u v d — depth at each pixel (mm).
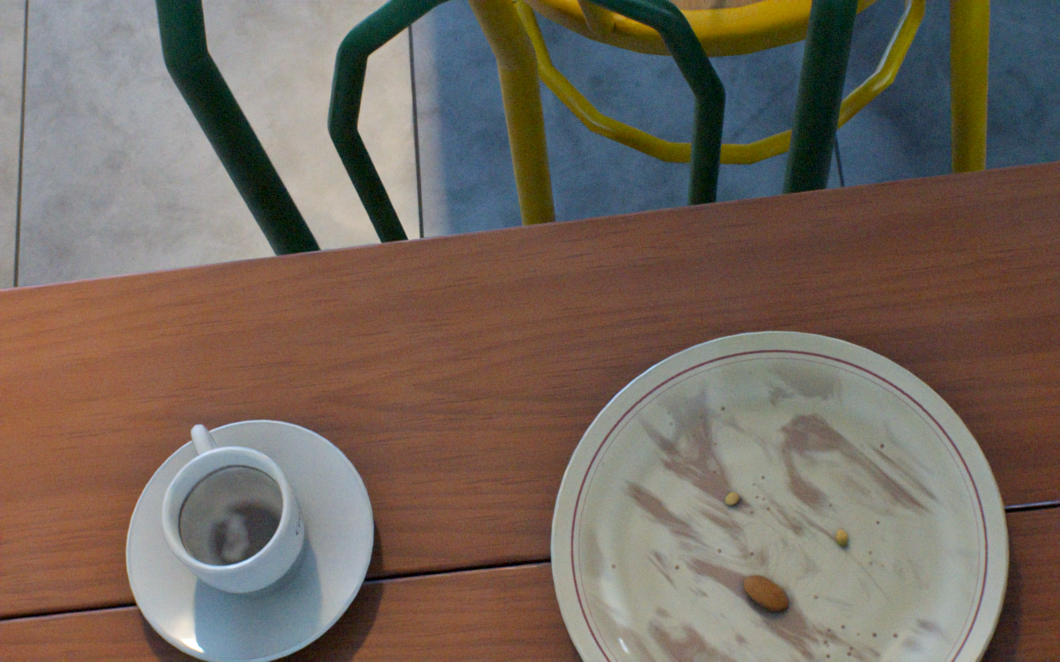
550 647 935
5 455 1011
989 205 999
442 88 1960
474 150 1927
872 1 1432
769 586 919
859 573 923
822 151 1240
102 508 992
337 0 2019
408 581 957
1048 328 969
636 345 992
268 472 931
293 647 930
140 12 2043
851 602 918
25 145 1994
